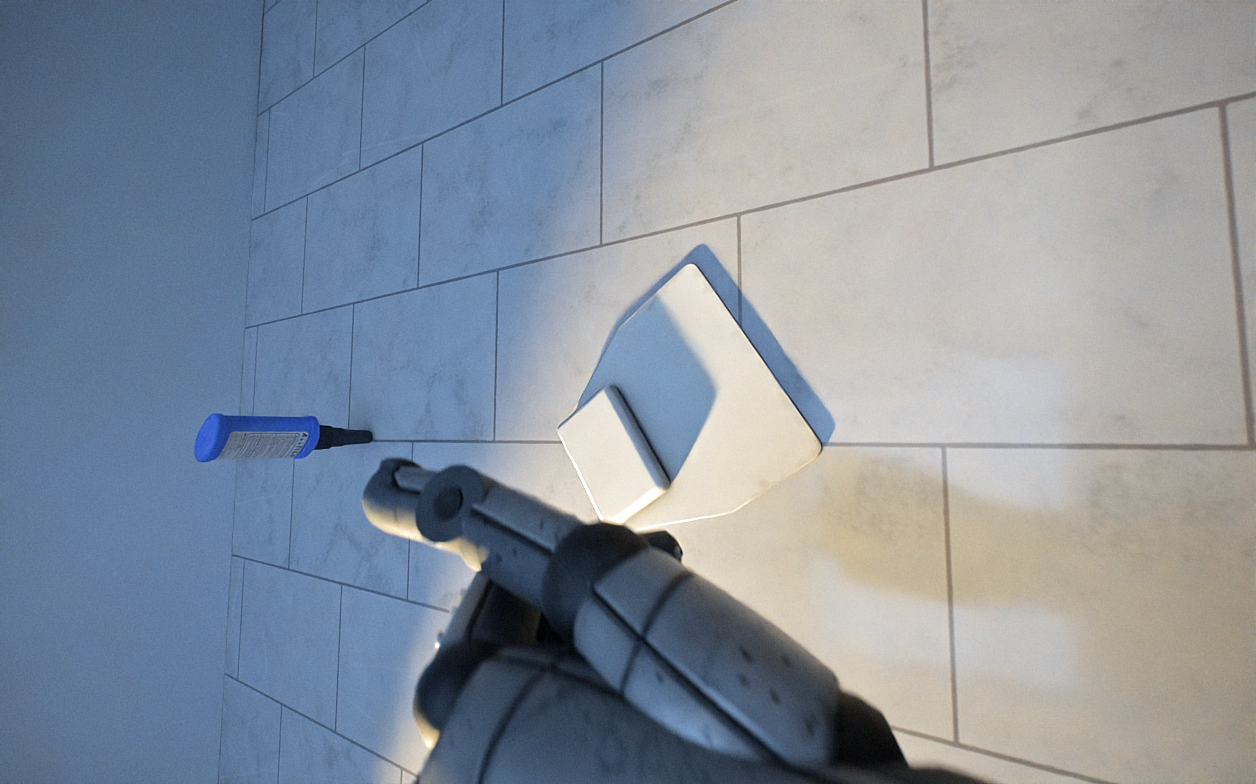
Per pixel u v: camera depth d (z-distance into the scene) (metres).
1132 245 0.198
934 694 0.221
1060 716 0.200
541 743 0.074
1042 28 0.217
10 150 0.446
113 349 0.493
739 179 0.283
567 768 0.071
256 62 0.600
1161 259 0.193
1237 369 0.181
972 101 0.228
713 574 0.276
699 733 0.071
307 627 0.476
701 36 0.301
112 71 0.501
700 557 0.280
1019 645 0.207
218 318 0.561
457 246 0.401
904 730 0.226
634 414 0.305
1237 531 0.179
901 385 0.235
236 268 0.576
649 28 0.321
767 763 0.067
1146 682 0.188
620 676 0.079
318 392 0.492
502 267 0.374
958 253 0.227
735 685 0.073
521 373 0.358
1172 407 0.189
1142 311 0.195
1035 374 0.210
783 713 0.071
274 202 0.564
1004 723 0.208
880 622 0.234
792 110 0.270
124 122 0.506
